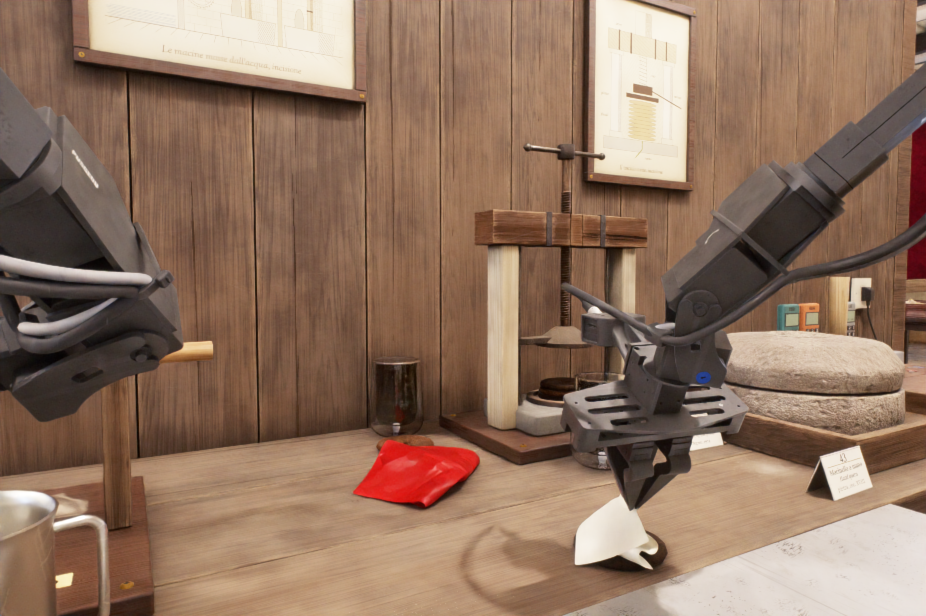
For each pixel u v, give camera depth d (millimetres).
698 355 430
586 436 457
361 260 997
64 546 527
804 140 1568
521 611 461
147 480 753
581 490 721
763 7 1464
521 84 1134
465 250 1092
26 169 229
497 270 909
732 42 1415
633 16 1249
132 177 830
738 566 503
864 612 435
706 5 1367
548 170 1173
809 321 1428
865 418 888
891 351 945
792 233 393
